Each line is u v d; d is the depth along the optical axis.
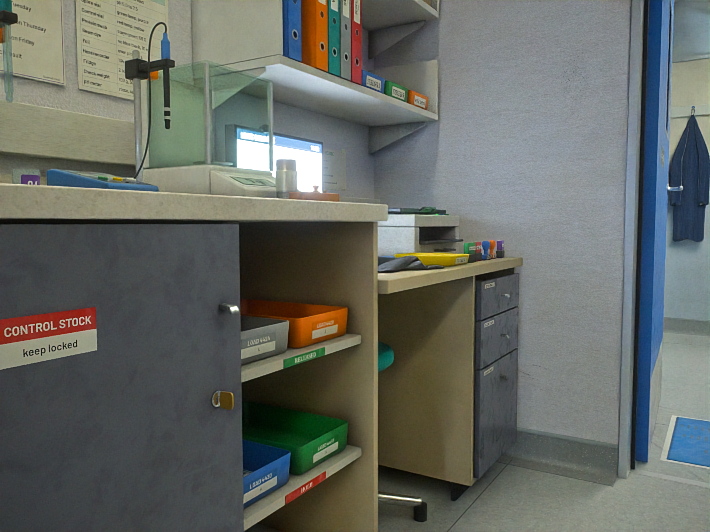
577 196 2.049
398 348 1.929
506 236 2.187
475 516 1.761
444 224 2.099
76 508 0.674
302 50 1.591
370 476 1.306
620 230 1.984
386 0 2.050
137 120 1.185
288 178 1.203
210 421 0.849
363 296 1.287
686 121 4.629
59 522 0.657
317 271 1.347
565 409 2.113
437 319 1.851
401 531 1.677
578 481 1.998
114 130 1.360
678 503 1.839
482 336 1.812
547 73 2.076
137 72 1.165
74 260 0.662
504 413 2.027
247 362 1.021
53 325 0.643
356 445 1.320
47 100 1.270
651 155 2.068
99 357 0.693
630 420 2.046
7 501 0.608
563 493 1.910
